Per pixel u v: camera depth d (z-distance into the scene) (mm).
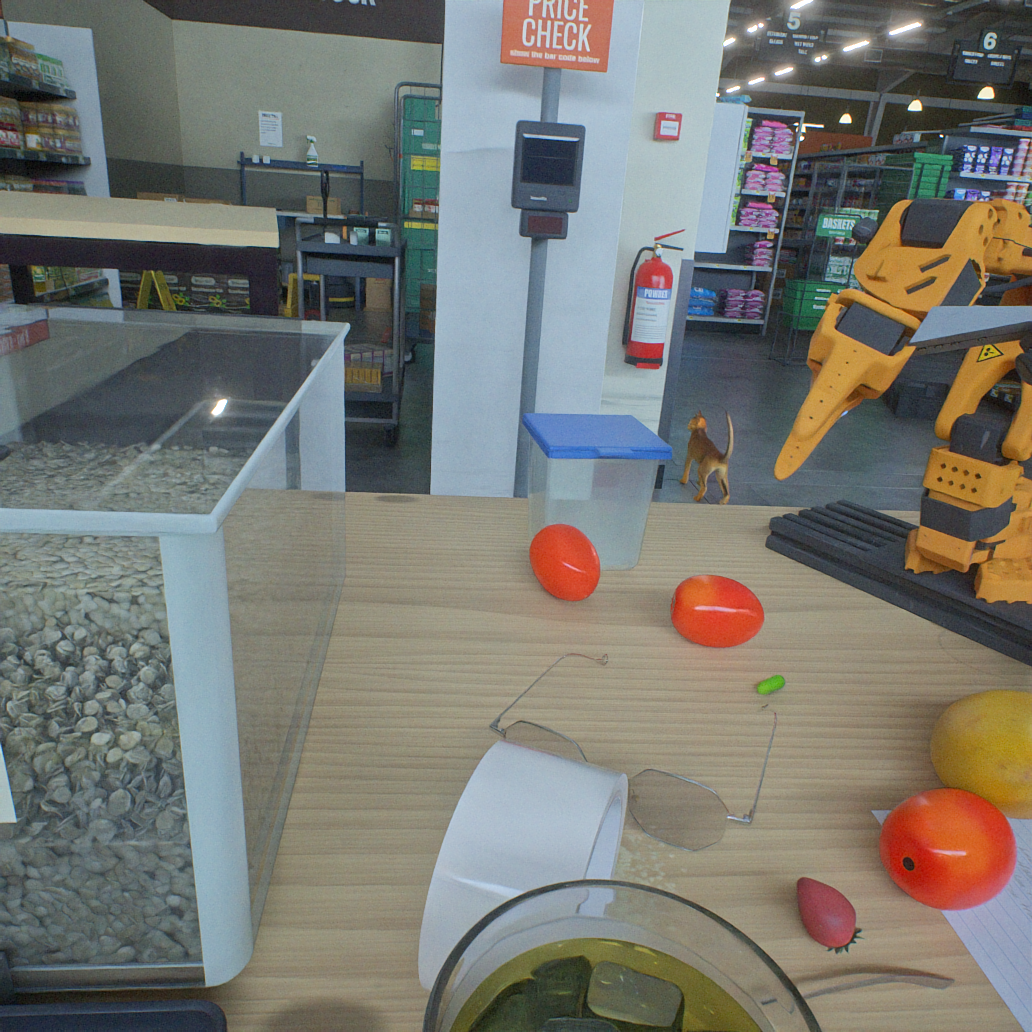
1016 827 419
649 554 717
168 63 7302
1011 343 548
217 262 1418
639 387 3322
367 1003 304
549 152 1959
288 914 339
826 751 468
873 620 627
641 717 487
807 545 711
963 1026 312
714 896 363
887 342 414
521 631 574
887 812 423
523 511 794
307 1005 302
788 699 516
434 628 569
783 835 402
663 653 559
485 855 266
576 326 2328
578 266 2266
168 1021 276
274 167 7886
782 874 378
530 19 1890
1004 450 543
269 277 1445
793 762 457
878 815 420
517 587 638
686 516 812
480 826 272
